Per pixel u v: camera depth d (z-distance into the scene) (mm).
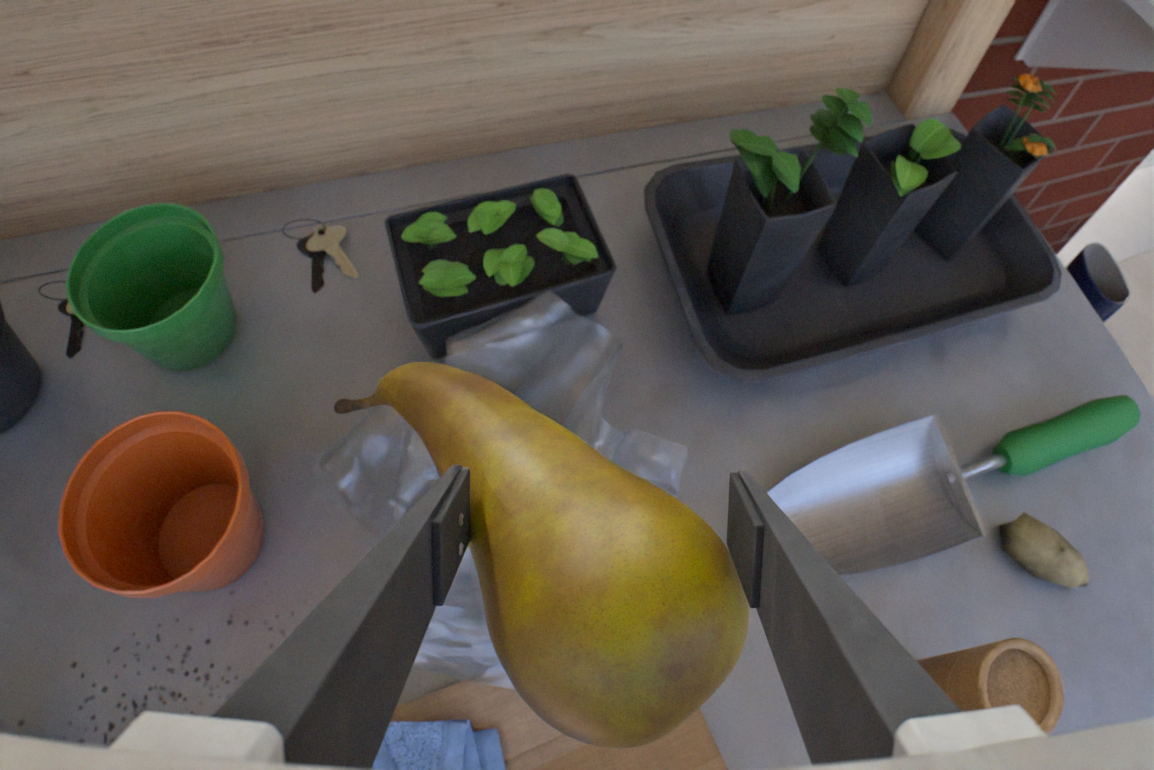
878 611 398
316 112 477
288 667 79
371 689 95
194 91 425
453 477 158
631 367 477
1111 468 477
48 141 407
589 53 527
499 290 442
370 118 499
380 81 477
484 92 520
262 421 411
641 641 137
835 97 411
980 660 292
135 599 335
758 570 142
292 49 431
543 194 472
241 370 428
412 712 327
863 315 527
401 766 296
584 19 500
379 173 542
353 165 528
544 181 487
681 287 475
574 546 149
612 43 527
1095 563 431
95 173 441
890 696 80
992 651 292
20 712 292
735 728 349
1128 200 1921
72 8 352
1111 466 478
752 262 451
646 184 526
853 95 401
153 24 380
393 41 456
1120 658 393
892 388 495
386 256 498
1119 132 1102
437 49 475
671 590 144
